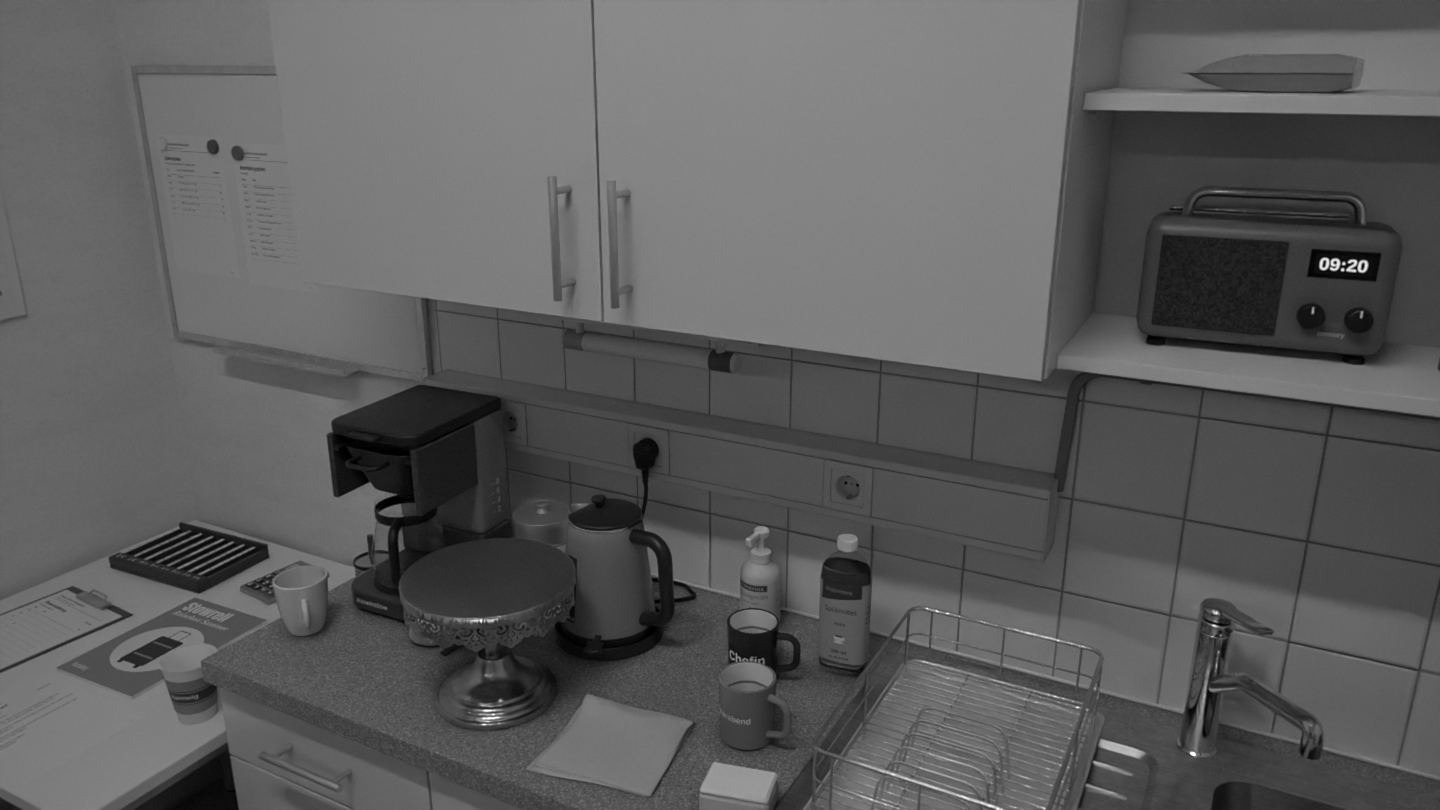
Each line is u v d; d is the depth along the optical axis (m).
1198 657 1.412
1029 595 1.613
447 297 1.602
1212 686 1.402
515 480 2.065
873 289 1.269
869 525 1.714
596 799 1.369
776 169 1.288
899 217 1.229
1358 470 1.351
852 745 1.427
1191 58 1.317
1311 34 1.251
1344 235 1.166
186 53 2.200
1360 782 1.393
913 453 1.622
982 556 1.633
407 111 1.542
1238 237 1.207
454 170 1.530
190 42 2.185
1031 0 1.099
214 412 2.483
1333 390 1.124
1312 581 1.413
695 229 1.364
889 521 1.616
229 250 2.285
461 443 1.792
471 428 1.812
